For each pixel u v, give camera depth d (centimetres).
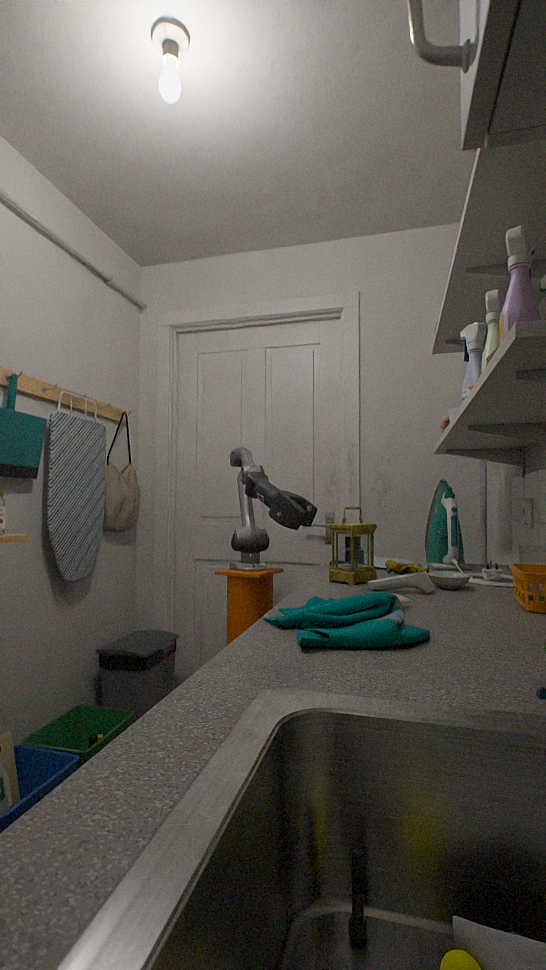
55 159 166.8
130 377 232.0
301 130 153.4
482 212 87.0
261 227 206.9
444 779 42.6
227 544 230.3
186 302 234.6
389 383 207.8
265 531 158.5
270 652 63.8
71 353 189.8
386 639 65.1
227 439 232.7
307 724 45.3
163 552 231.0
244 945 30.7
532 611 88.3
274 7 115.5
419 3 38.1
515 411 90.6
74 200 189.2
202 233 211.7
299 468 222.9
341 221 202.3
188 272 234.9
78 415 193.8
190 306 233.9
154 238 215.9
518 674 55.9
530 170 76.1
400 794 43.3
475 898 40.9
